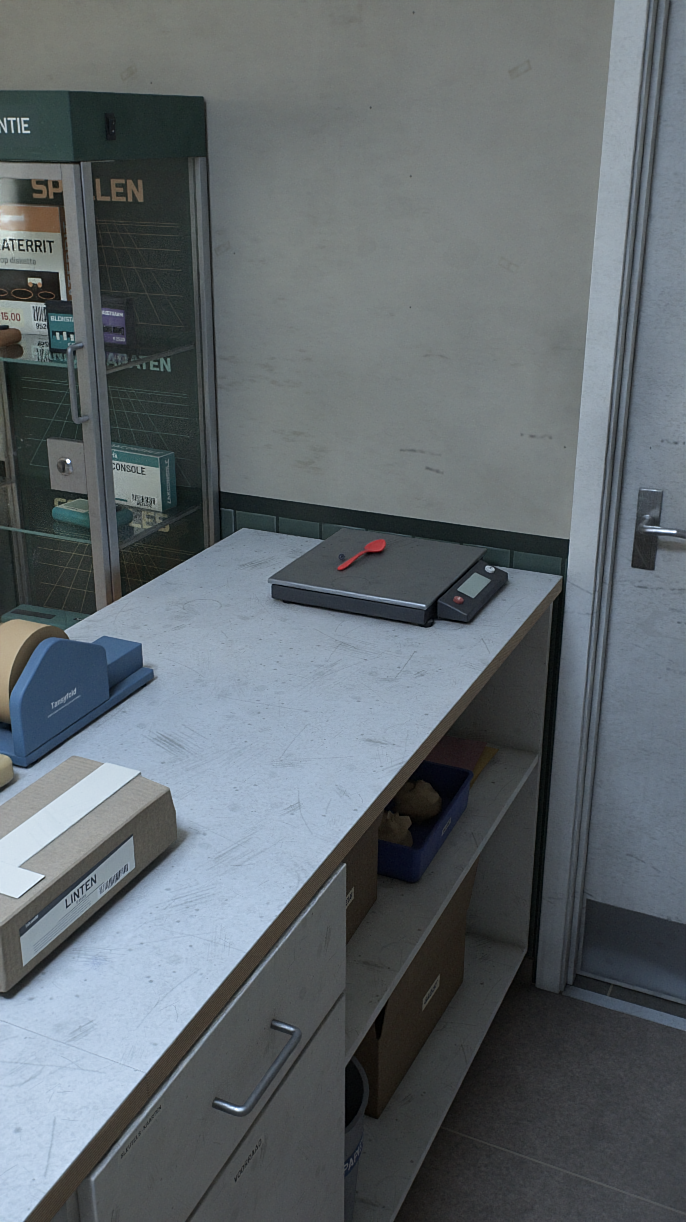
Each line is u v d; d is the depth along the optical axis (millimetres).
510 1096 2255
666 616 2212
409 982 2055
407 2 1983
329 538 2241
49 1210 935
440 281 2117
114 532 2130
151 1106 1052
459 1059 2191
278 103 2132
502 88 1966
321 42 2064
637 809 2372
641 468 2139
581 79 1912
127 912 1252
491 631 1949
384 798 1492
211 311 2309
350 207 2141
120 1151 1013
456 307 2121
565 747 2313
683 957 2441
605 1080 2294
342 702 1707
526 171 1994
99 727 1635
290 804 1451
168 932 1222
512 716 2313
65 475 2086
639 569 2203
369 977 1708
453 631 1948
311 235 2189
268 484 2407
